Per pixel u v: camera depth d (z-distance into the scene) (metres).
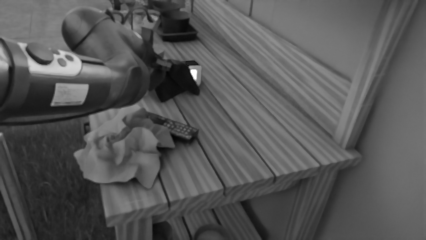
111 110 0.862
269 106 0.928
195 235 1.229
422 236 0.711
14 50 0.363
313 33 0.919
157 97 0.931
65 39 0.594
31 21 3.876
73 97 0.434
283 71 0.979
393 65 0.708
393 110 0.723
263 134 0.815
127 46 0.587
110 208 0.597
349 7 0.793
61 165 1.931
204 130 0.813
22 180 1.759
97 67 0.469
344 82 0.766
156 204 0.612
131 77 0.531
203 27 1.452
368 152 0.803
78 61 0.442
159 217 0.749
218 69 1.108
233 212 1.359
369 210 0.829
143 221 0.669
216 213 1.350
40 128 2.078
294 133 0.827
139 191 0.635
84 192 1.758
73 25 0.575
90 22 0.574
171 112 0.871
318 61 0.859
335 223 0.954
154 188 0.643
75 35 0.575
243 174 0.692
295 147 0.780
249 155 0.744
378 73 0.677
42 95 0.393
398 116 0.714
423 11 0.638
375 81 0.687
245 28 1.155
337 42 0.842
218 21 1.357
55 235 1.459
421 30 0.646
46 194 1.746
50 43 3.392
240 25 1.186
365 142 0.806
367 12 0.749
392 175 0.751
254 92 0.990
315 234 1.050
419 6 0.644
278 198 1.228
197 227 1.287
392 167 0.748
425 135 0.668
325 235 1.005
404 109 0.700
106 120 0.823
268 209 1.313
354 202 0.871
